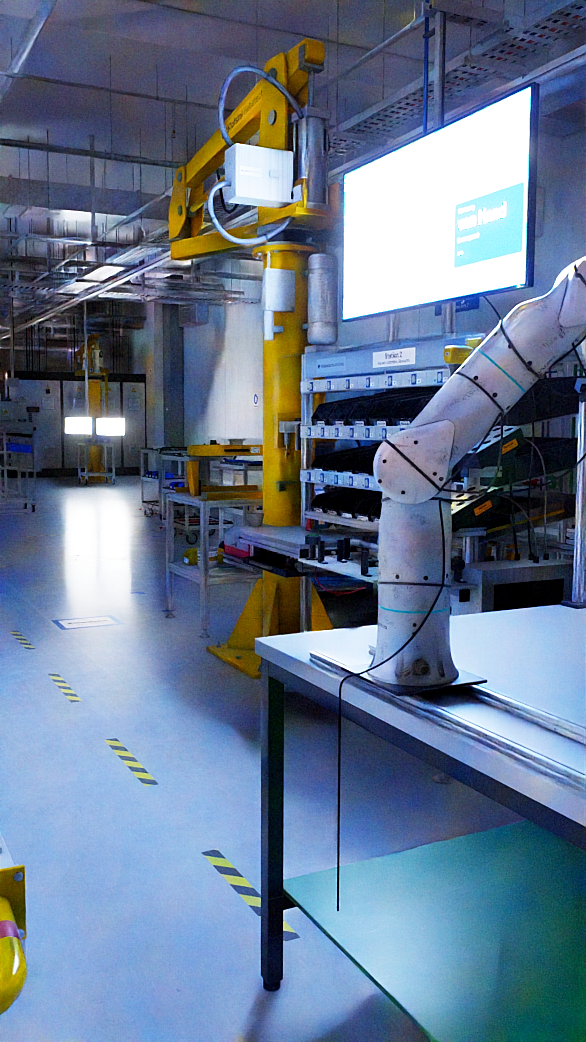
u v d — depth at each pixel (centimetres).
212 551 567.2
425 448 145.9
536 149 303.0
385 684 155.6
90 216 1122.9
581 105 920.8
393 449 147.0
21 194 1065.7
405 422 357.7
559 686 164.2
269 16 747.8
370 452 411.0
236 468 768.4
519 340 142.5
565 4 450.4
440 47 460.0
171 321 1985.1
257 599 499.3
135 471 2222.8
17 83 897.9
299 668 181.9
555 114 907.6
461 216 336.3
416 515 156.1
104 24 710.2
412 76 833.2
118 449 2199.1
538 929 187.7
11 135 1060.6
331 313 459.7
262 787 202.2
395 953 179.0
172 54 750.3
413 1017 159.9
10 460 1344.9
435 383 329.6
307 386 417.2
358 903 197.6
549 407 337.7
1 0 676.3
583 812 114.9
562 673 172.8
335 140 666.1
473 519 303.3
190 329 1959.3
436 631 156.6
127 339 2368.1
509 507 358.3
